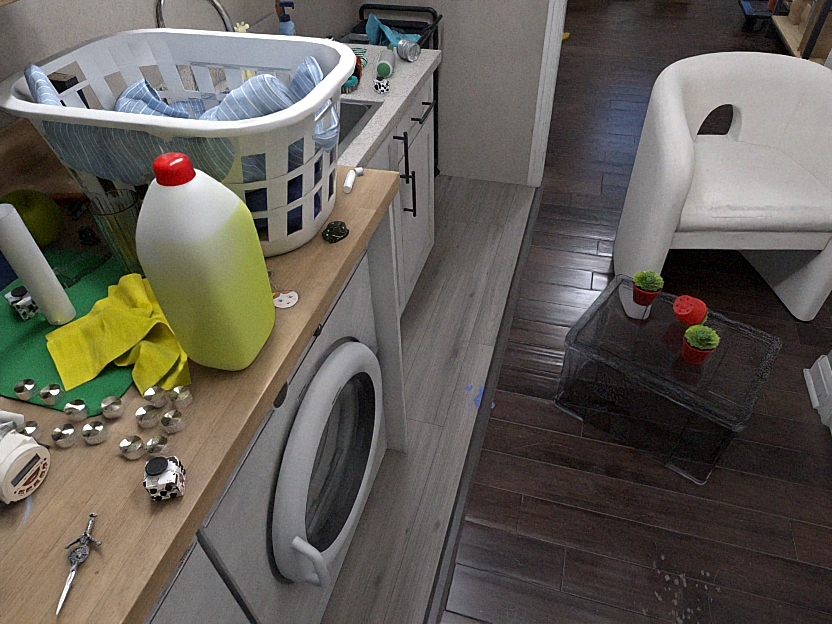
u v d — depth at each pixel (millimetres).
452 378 2042
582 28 4910
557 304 2318
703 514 1641
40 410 721
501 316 2274
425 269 2508
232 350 715
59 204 1087
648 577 1516
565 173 3094
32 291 782
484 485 1727
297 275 909
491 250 2598
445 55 2680
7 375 762
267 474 970
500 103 2760
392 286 1336
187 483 639
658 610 1455
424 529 1629
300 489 1007
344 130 1682
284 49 978
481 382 2025
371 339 1426
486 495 1702
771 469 1743
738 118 2252
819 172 2043
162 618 736
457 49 2646
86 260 948
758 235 1995
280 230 902
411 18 2611
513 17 2488
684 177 1813
